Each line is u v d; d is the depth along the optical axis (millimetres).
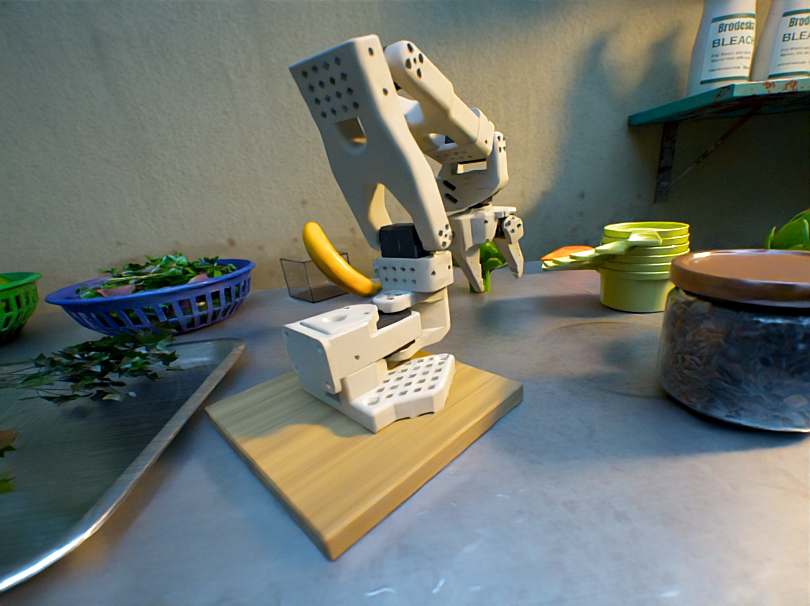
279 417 235
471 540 158
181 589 149
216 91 560
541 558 148
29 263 626
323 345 194
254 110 574
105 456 236
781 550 142
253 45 543
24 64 526
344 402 223
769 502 163
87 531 161
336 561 154
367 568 150
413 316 252
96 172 585
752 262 211
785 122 661
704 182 688
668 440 205
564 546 152
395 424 217
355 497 167
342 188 242
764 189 705
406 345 258
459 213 357
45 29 513
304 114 583
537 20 566
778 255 221
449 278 267
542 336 356
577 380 274
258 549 163
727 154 672
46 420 286
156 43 531
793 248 248
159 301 408
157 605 144
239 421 235
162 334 312
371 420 206
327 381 208
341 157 223
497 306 456
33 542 177
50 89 539
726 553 143
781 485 171
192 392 309
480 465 200
